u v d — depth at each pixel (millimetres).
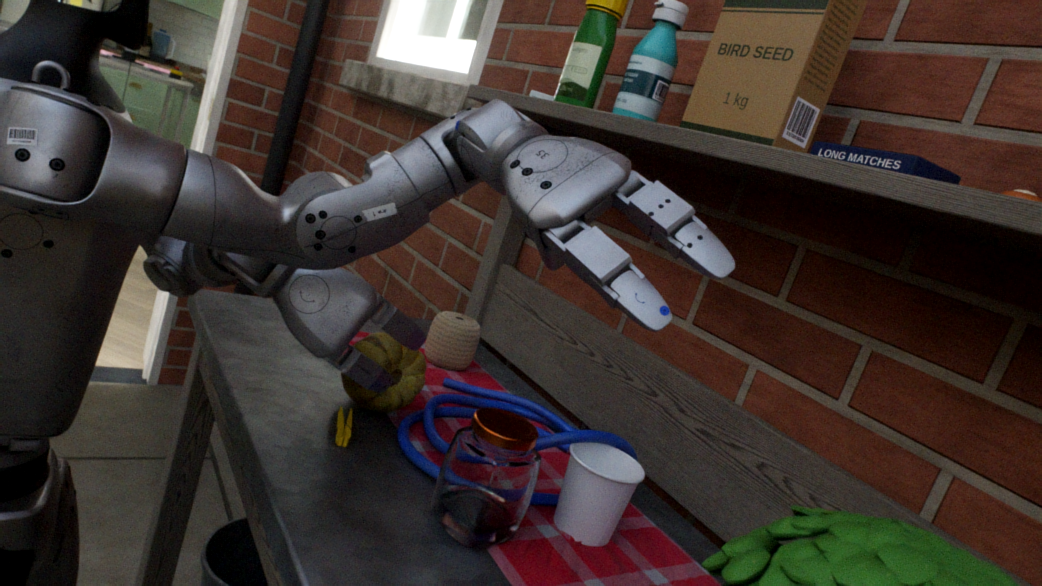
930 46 679
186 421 973
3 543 572
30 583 725
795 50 663
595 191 447
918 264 656
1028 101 603
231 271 625
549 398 1071
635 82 843
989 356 597
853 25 674
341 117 2069
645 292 415
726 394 809
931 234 651
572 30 1174
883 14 724
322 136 2188
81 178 427
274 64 2245
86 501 1714
